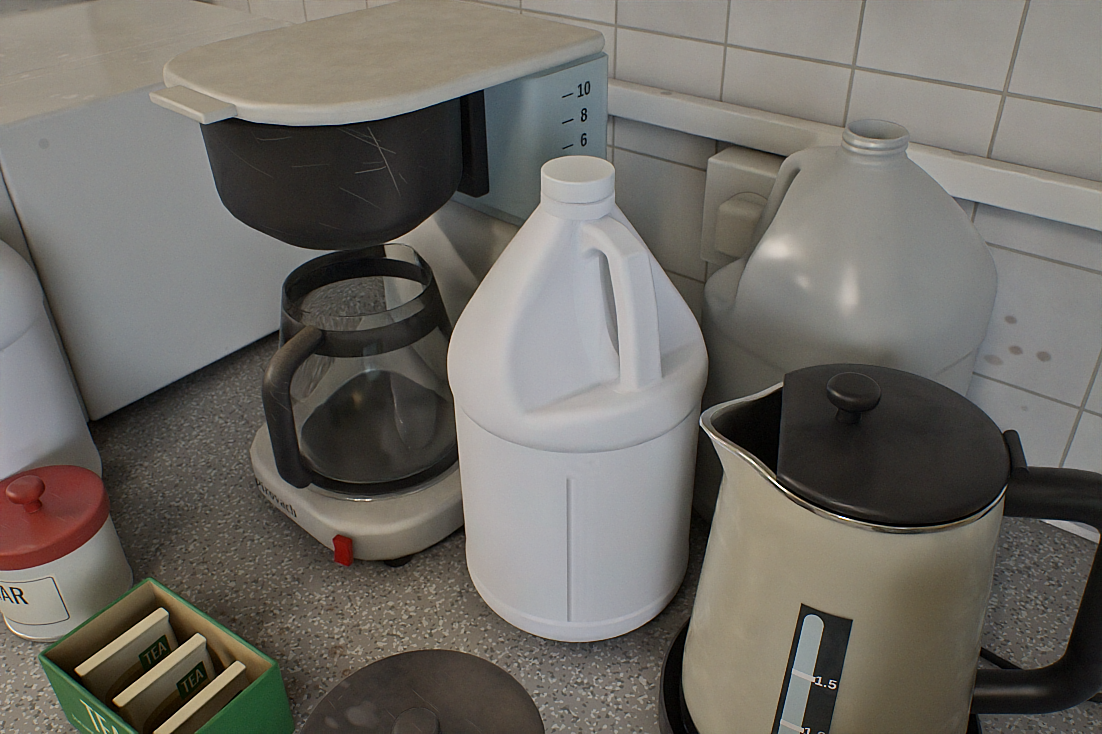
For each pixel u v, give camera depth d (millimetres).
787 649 437
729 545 457
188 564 670
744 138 694
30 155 678
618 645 604
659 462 525
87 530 588
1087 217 569
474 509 572
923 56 606
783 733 457
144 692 521
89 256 739
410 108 511
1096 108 557
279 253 884
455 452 704
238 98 503
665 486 541
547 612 575
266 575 660
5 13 947
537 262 494
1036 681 490
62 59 798
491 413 507
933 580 402
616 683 579
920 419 431
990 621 616
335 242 561
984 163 597
